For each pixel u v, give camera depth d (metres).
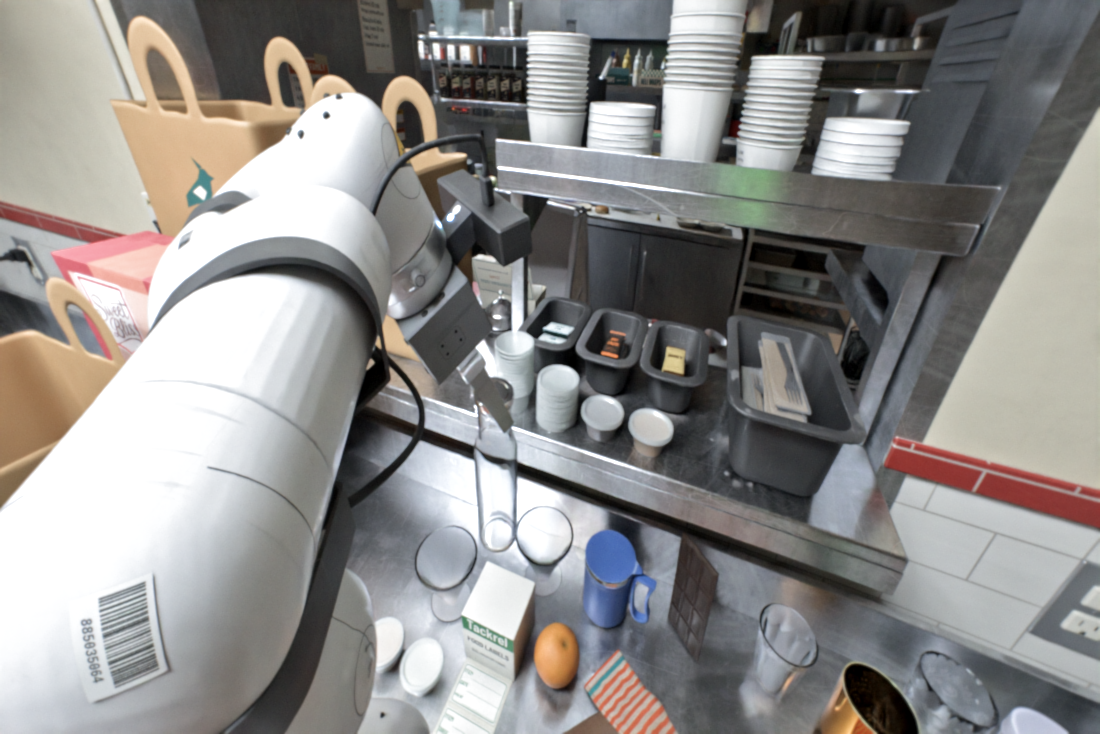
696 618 0.646
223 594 0.120
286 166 0.264
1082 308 0.460
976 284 0.480
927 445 0.555
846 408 0.528
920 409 0.545
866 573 0.515
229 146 0.707
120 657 0.107
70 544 0.106
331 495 0.188
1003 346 0.493
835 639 0.682
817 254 2.556
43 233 1.202
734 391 0.548
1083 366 0.477
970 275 0.479
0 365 0.705
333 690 0.178
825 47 2.207
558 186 0.621
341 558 0.183
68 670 0.105
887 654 0.656
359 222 0.219
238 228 0.192
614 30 4.949
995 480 0.539
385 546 0.811
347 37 1.294
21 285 1.362
